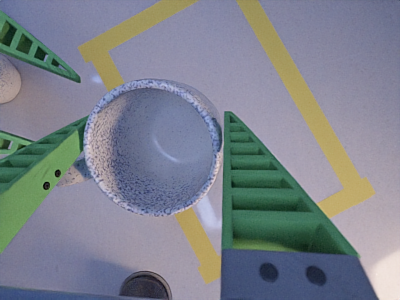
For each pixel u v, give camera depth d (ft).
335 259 0.182
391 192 1.077
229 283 0.174
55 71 0.498
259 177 0.278
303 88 1.101
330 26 1.102
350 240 1.080
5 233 0.289
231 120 0.431
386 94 1.086
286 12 1.111
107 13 1.145
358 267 0.176
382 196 1.078
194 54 1.125
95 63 1.142
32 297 0.193
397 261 1.070
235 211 0.232
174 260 1.109
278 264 0.183
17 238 1.141
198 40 1.125
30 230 1.139
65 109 1.144
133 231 1.119
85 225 1.129
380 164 1.081
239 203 0.261
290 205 0.254
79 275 1.125
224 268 0.185
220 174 1.109
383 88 1.087
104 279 1.120
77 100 1.142
